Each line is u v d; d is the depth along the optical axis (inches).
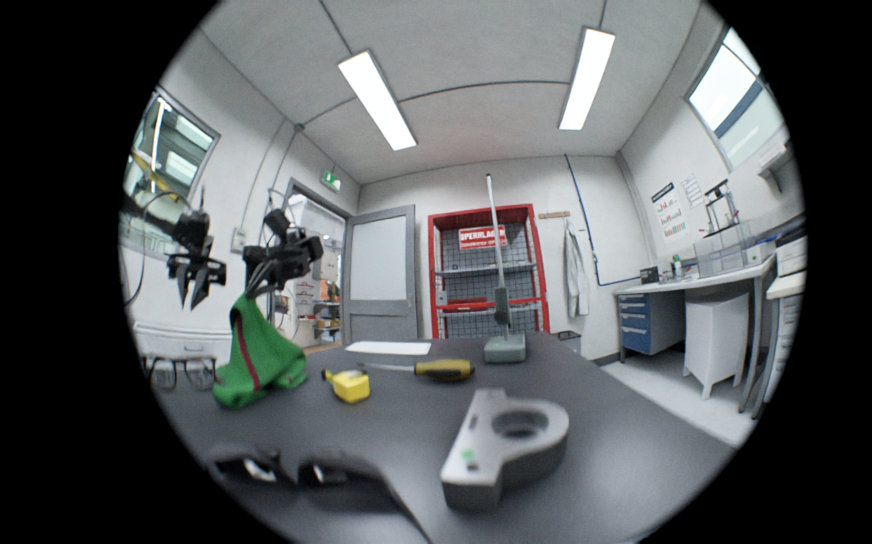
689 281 30.74
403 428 5.73
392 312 76.29
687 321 32.93
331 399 7.03
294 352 9.45
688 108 28.32
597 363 64.66
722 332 16.43
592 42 30.58
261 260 16.95
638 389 36.40
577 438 3.93
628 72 37.19
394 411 7.05
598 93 50.69
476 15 29.31
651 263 69.31
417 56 41.21
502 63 45.09
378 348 18.92
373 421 5.93
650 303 47.65
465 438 3.90
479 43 38.33
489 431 4.16
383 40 33.67
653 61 27.72
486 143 83.68
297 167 58.51
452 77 50.21
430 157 90.80
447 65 45.59
